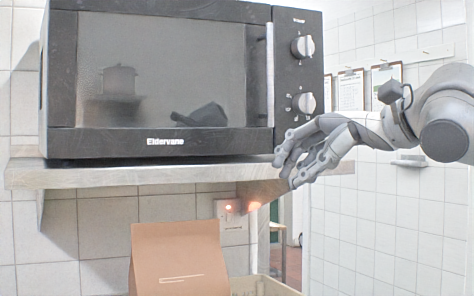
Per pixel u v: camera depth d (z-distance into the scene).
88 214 1.120
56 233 1.088
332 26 2.696
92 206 1.124
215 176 0.803
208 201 1.249
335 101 2.689
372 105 2.377
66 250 1.097
